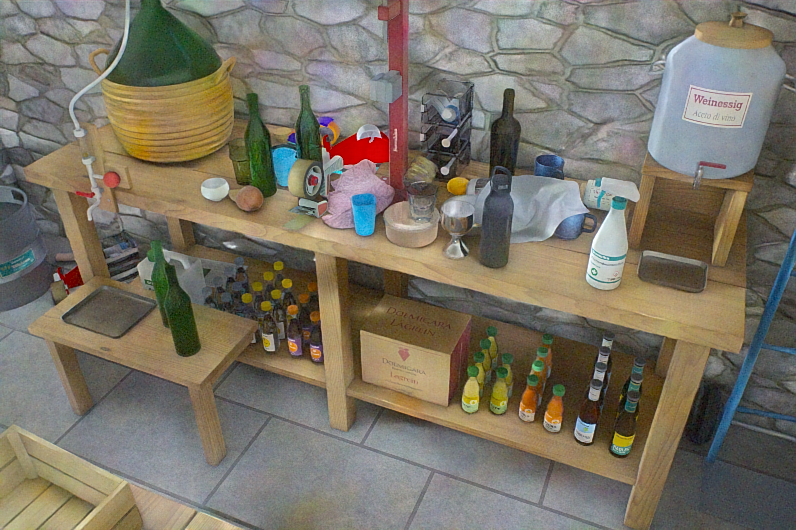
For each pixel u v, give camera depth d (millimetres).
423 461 2207
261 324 2393
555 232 1809
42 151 3039
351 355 2173
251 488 2124
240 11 2256
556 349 2350
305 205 1896
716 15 1718
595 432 2015
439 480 2146
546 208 1831
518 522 2022
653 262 1718
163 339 2097
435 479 2149
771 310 1830
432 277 1742
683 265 1707
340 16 2124
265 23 2243
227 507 2068
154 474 2169
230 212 1936
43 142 3003
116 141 2331
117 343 2082
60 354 2216
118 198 2062
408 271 1763
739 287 1636
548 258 1740
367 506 2069
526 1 1881
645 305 1580
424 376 2095
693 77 1480
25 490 1178
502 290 1676
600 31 1846
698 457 2216
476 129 2146
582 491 2110
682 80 1505
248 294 2282
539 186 1810
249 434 2302
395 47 1781
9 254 2749
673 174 1622
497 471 2173
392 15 1684
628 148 1987
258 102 2425
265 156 2202
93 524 1004
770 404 2257
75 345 2093
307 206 1895
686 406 1693
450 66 2069
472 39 1997
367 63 2174
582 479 2147
